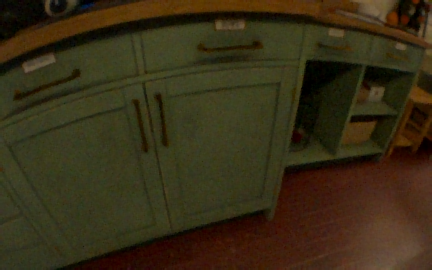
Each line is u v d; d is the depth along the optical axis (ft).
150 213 3.157
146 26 1.481
